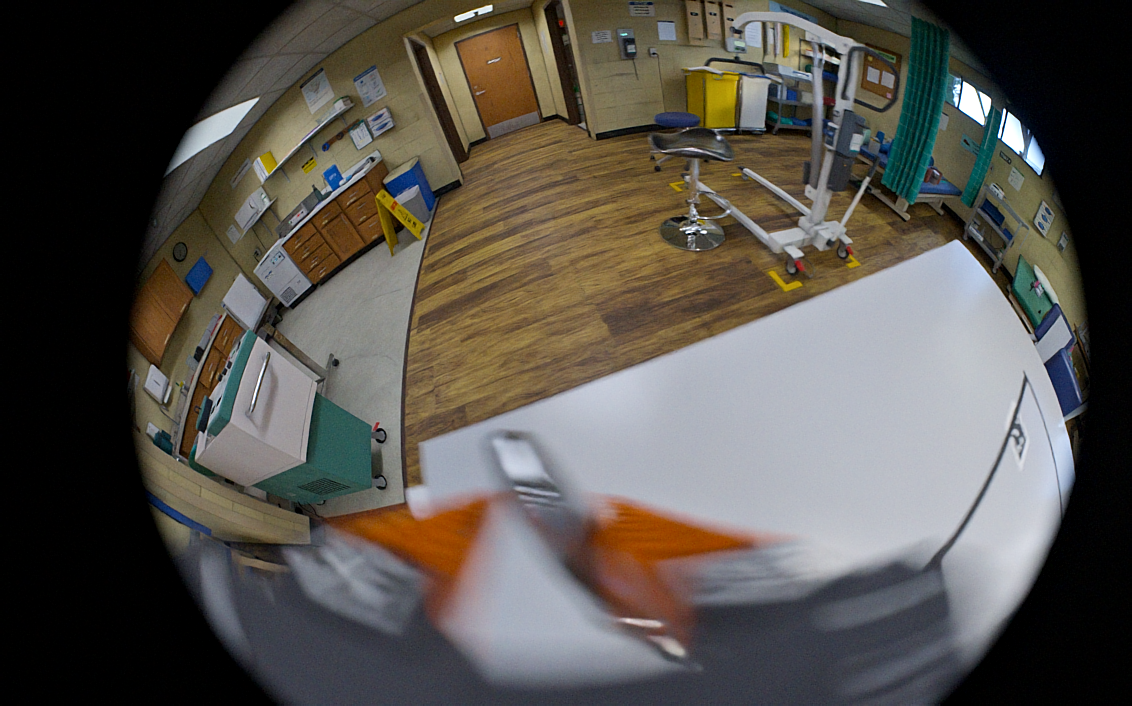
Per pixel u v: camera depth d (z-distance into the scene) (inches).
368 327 67.61
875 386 9.62
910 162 38.04
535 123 163.72
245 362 17.10
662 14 63.85
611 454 10.19
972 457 6.16
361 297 77.72
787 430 9.58
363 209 80.61
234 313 26.48
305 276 87.77
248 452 17.25
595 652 6.41
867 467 8.05
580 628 6.97
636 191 80.87
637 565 2.66
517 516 4.33
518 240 74.49
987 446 5.91
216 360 42.95
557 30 87.79
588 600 3.55
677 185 80.82
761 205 71.29
